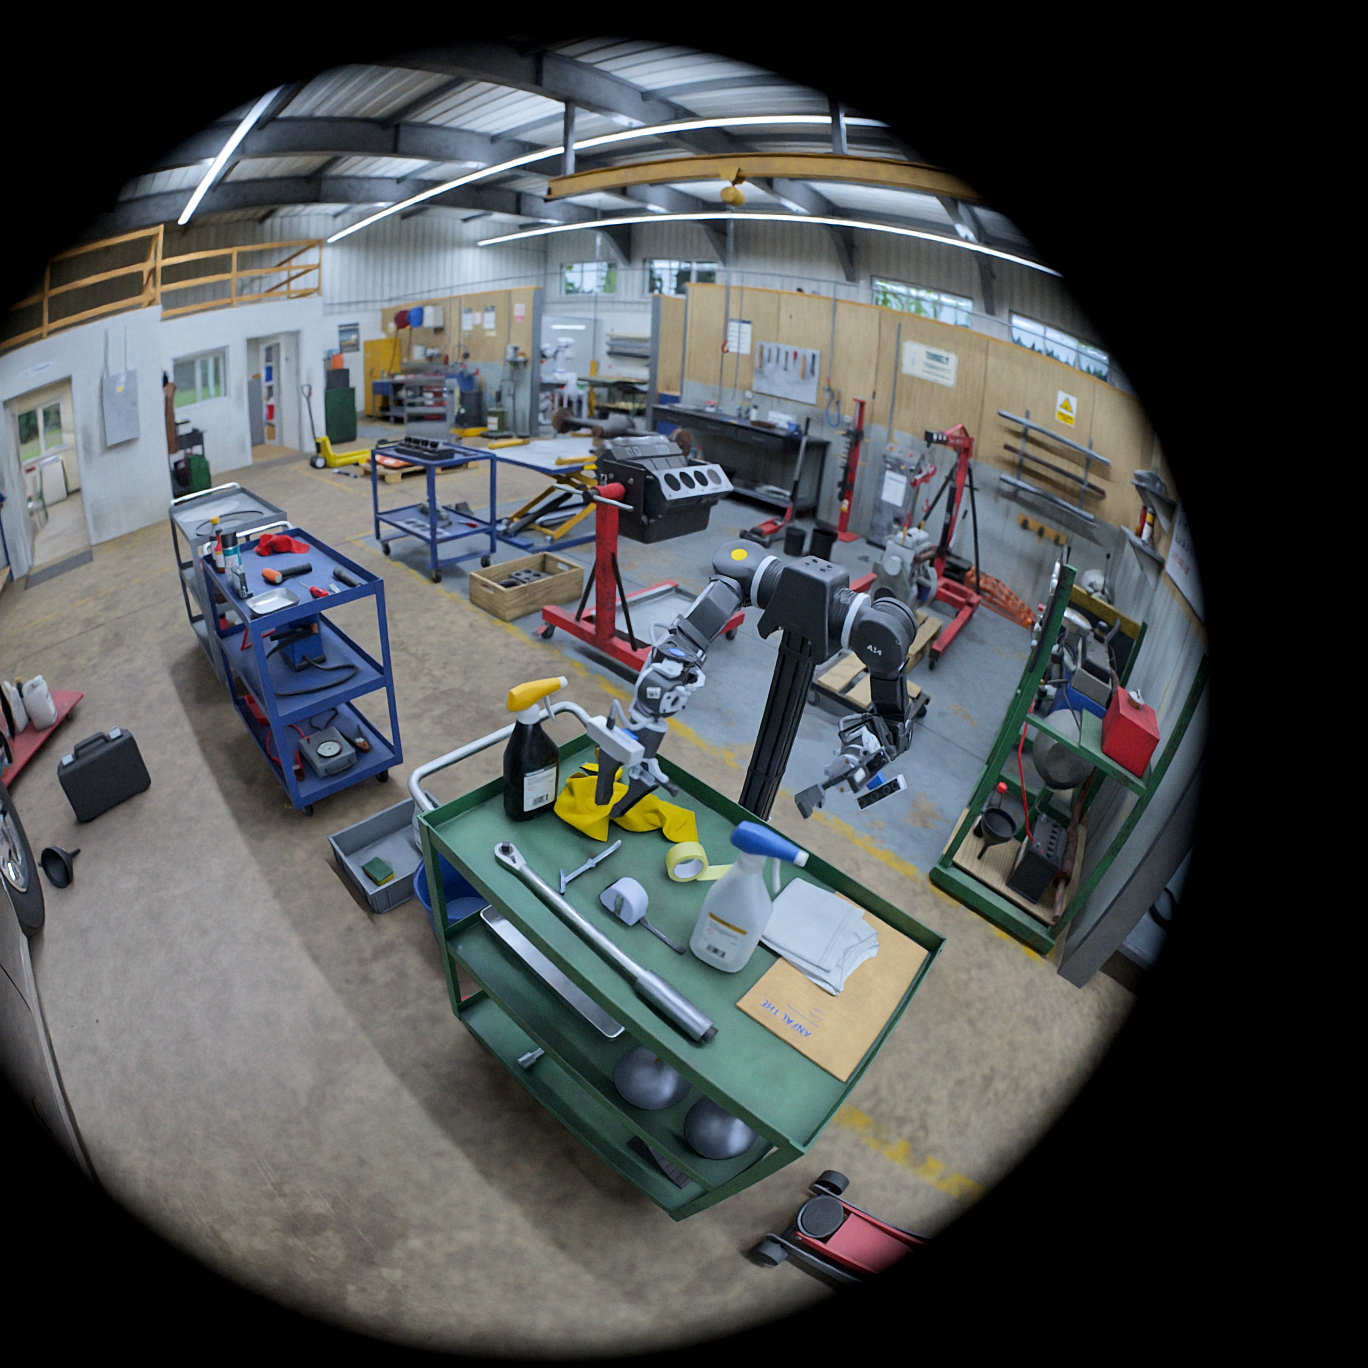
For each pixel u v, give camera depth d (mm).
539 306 7832
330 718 2436
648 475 2577
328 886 1876
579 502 5550
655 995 741
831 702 2908
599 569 2810
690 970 804
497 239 10528
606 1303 787
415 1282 817
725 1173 766
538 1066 1279
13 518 4269
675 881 949
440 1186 1070
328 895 1844
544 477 6609
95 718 2564
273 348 8201
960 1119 1064
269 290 8682
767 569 1031
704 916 776
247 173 5144
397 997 1551
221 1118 1118
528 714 953
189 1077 1199
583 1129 1131
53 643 3267
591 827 1014
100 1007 1299
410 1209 1002
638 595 3461
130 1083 1116
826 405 5328
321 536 4829
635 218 7993
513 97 3985
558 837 1030
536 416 8852
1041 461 3541
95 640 3292
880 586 3249
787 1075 643
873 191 5090
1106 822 1716
